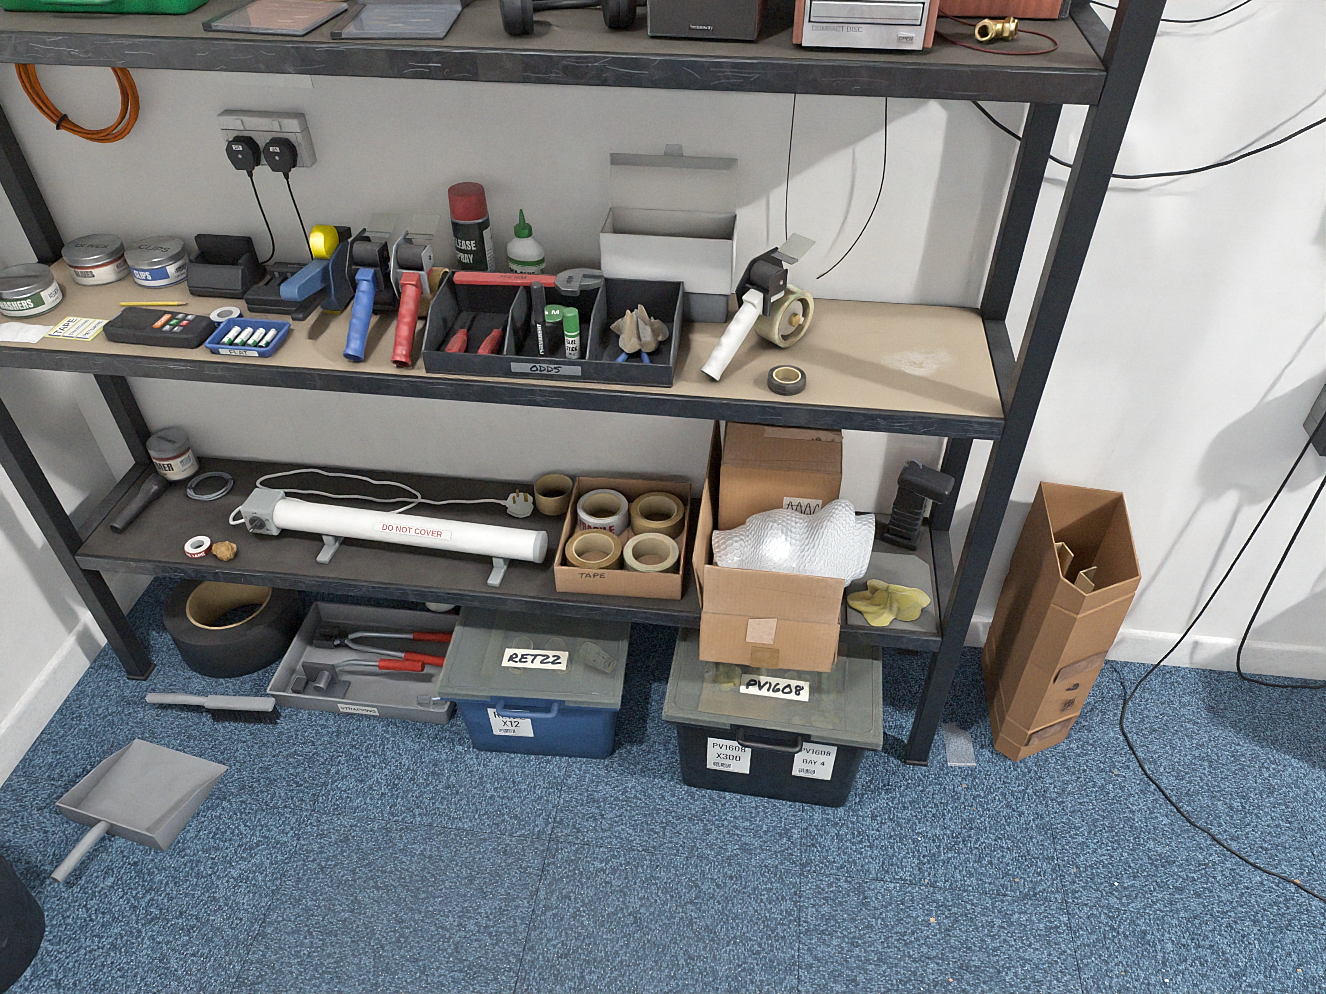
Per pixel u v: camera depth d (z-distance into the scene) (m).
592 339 1.512
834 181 1.590
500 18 1.271
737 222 1.660
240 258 1.732
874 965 1.720
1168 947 1.741
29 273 1.678
